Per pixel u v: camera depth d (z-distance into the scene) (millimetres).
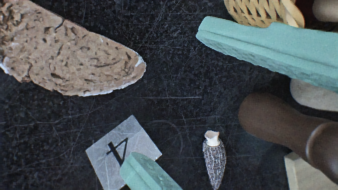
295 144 287
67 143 302
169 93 332
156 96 327
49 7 277
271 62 107
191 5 325
